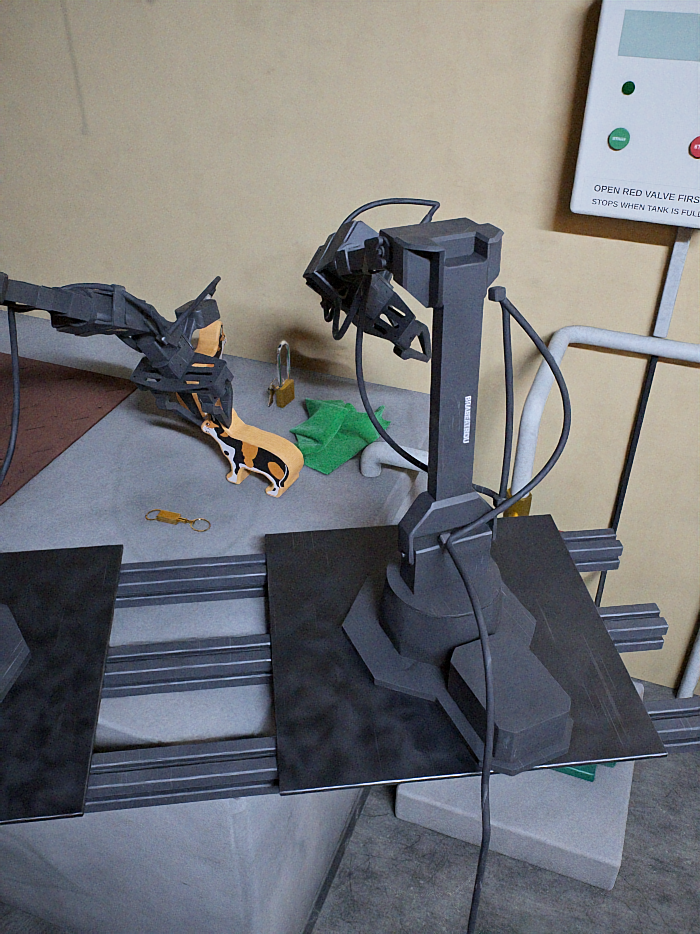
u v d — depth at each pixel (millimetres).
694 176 1105
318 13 1233
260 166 1393
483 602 898
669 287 1247
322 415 1371
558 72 1164
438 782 1421
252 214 1446
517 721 810
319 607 1006
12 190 1597
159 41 1340
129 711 939
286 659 940
